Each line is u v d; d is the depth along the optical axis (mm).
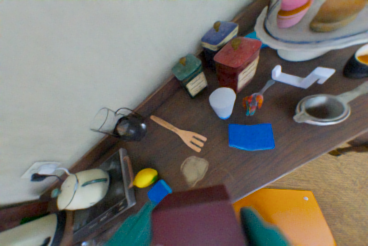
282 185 810
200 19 353
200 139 353
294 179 793
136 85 420
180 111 436
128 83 400
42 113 344
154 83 450
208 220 78
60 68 286
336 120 208
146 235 84
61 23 235
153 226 88
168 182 352
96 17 251
